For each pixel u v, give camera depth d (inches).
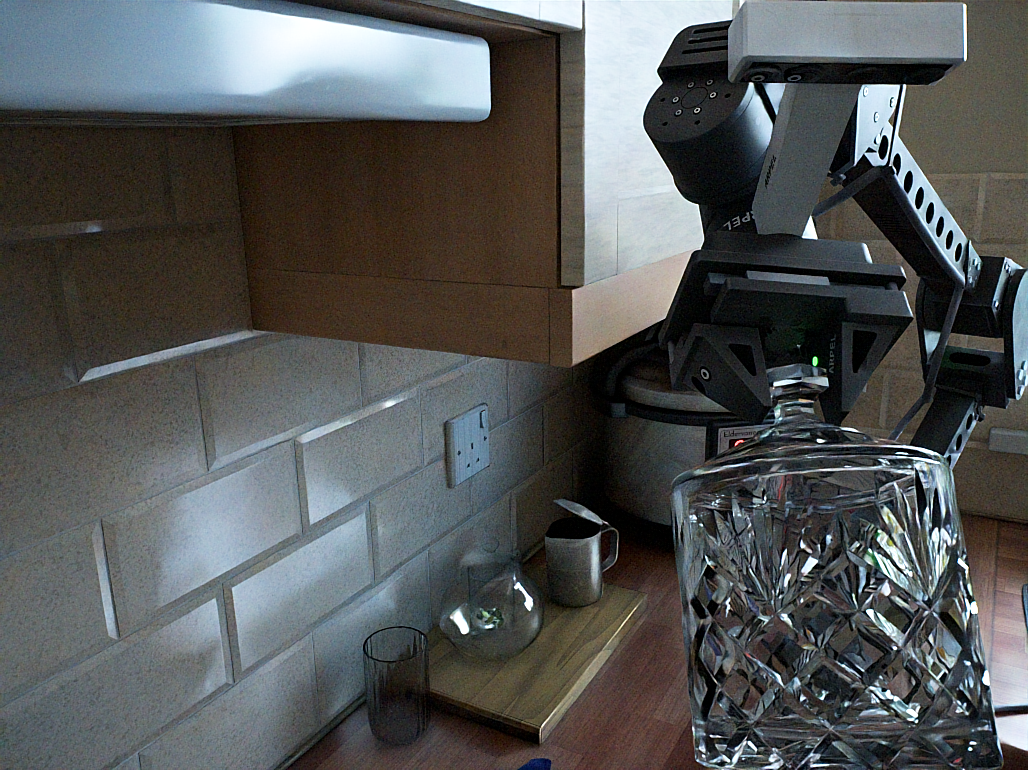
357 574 35.59
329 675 34.77
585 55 21.01
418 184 24.27
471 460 41.81
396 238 25.12
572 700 36.21
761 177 16.83
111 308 24.27
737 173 17.05
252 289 28.62
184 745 28.54
